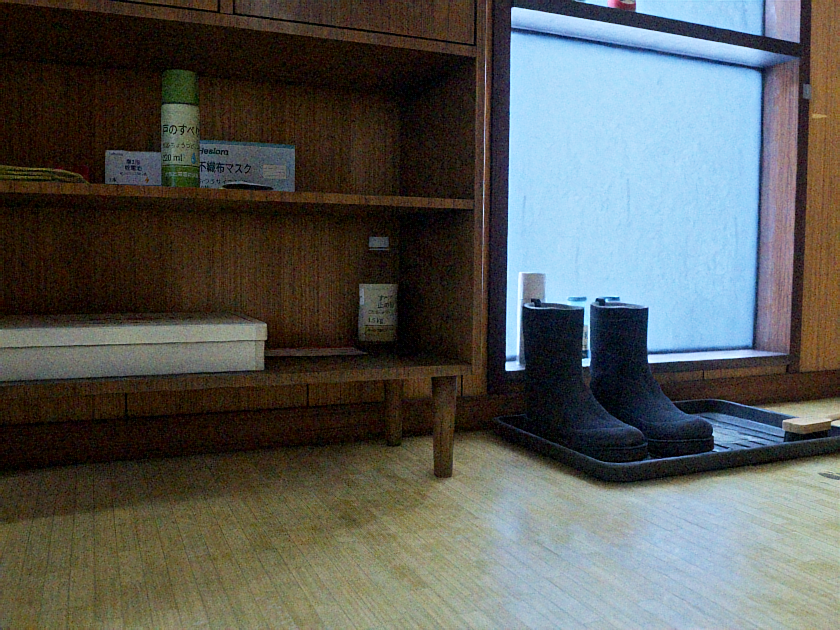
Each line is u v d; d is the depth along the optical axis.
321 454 1.358
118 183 1.186
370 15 1.089
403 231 1.438
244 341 1.080
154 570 0.838
